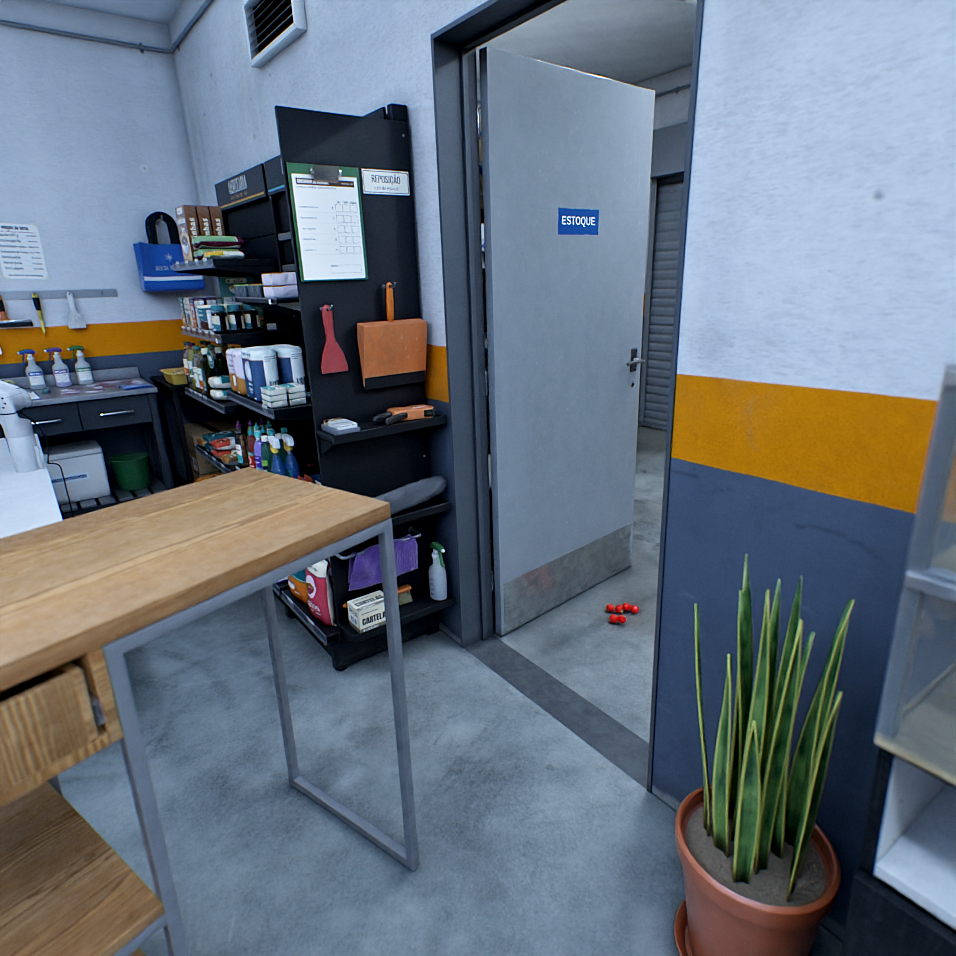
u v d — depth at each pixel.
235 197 3.347
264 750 2.035
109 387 3.812
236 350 2.929
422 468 2.407
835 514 1.223
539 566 2.672
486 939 1.443
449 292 2.120
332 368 2.043
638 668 2.373
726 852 1.286
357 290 2.090
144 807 0.988
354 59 2.269
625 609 2.752
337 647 2.383
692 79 1.271
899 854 0.874
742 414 1.334
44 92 3.619
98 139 3.802
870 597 1.205
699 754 1.637
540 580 2.695
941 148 0.984
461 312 2.166
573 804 1.786
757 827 1.194
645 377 5.832
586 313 2.534
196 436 4.000
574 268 2.430
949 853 0.875
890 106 1.024
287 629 2.726
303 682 2.365
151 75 3.883
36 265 3.763
